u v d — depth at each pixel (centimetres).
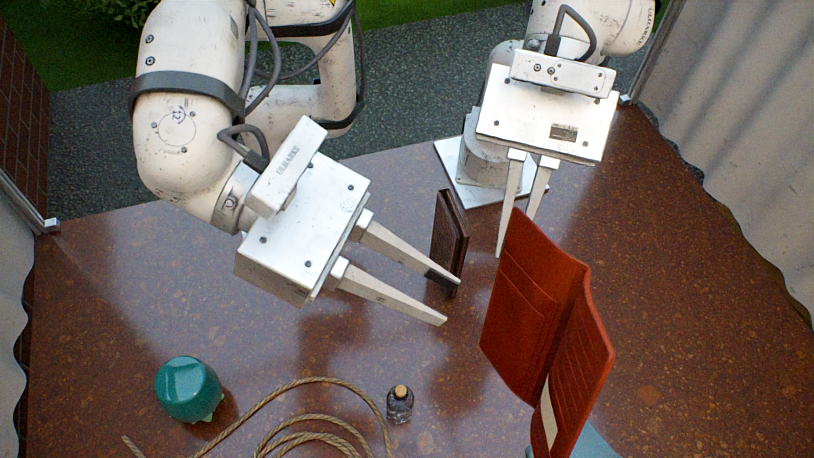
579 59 51.5
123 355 85.2
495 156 100.3
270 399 82.3
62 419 79.3
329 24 61.1
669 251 100.0
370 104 249.7
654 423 82.2
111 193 216.3
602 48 55.2
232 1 50.9
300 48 270.6
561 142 54.3
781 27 85.3
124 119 239.4
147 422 79.6
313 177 50.4
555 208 104.7
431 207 103.8
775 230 95.7
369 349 87.4
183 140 41.4
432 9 292.9
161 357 85.3
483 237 100.3
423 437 80.0
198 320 89.1
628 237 101.5
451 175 107.2
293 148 43.7
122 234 97.9
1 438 73.3
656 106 119.2
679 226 103.3
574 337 47.5
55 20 278.0
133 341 86.6
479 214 103.2
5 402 77.8
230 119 44.4
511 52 85.4
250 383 83.6
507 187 56.9
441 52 272.6
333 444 78.4
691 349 89.2
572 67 47.5
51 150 227.9
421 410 82.2
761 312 93.5
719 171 104.0
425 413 82.0
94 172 222.0
